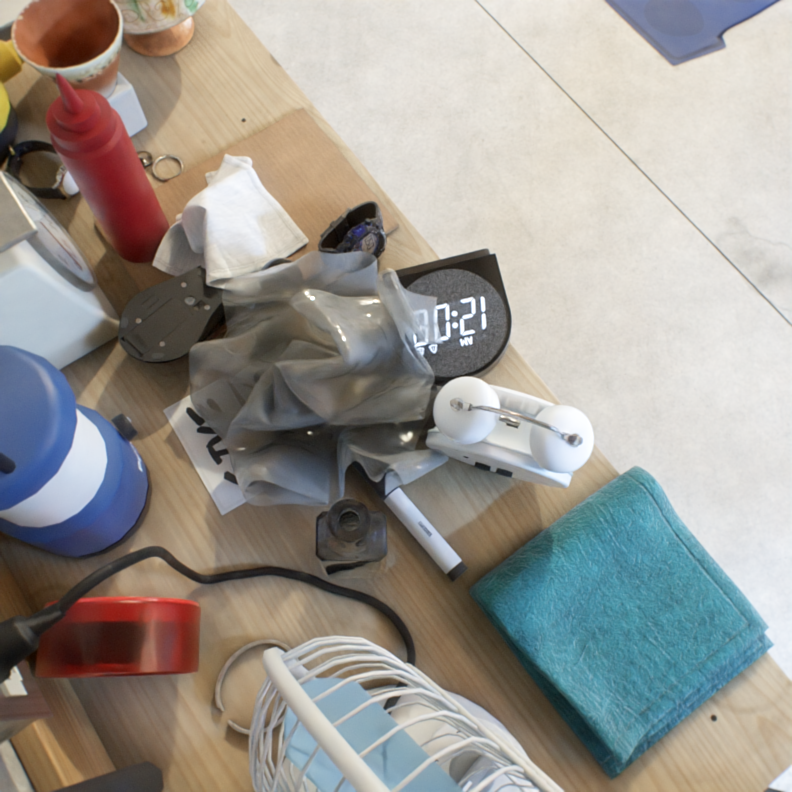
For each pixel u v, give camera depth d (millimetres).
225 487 649
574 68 1827
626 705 580
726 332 1594
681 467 1493
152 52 804
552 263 1645
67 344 657
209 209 677
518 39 1855
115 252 722
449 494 650
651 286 1629
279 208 739
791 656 1376
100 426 571
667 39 1858
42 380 467
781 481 1486
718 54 1848
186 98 789
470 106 1785
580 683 576
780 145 1758
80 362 687
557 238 1666
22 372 467
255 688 596
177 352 652
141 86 794
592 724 556
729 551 1438
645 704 582
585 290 1623
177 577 624
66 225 736
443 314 640
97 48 717
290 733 271
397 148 1741
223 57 808
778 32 1875
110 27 693
